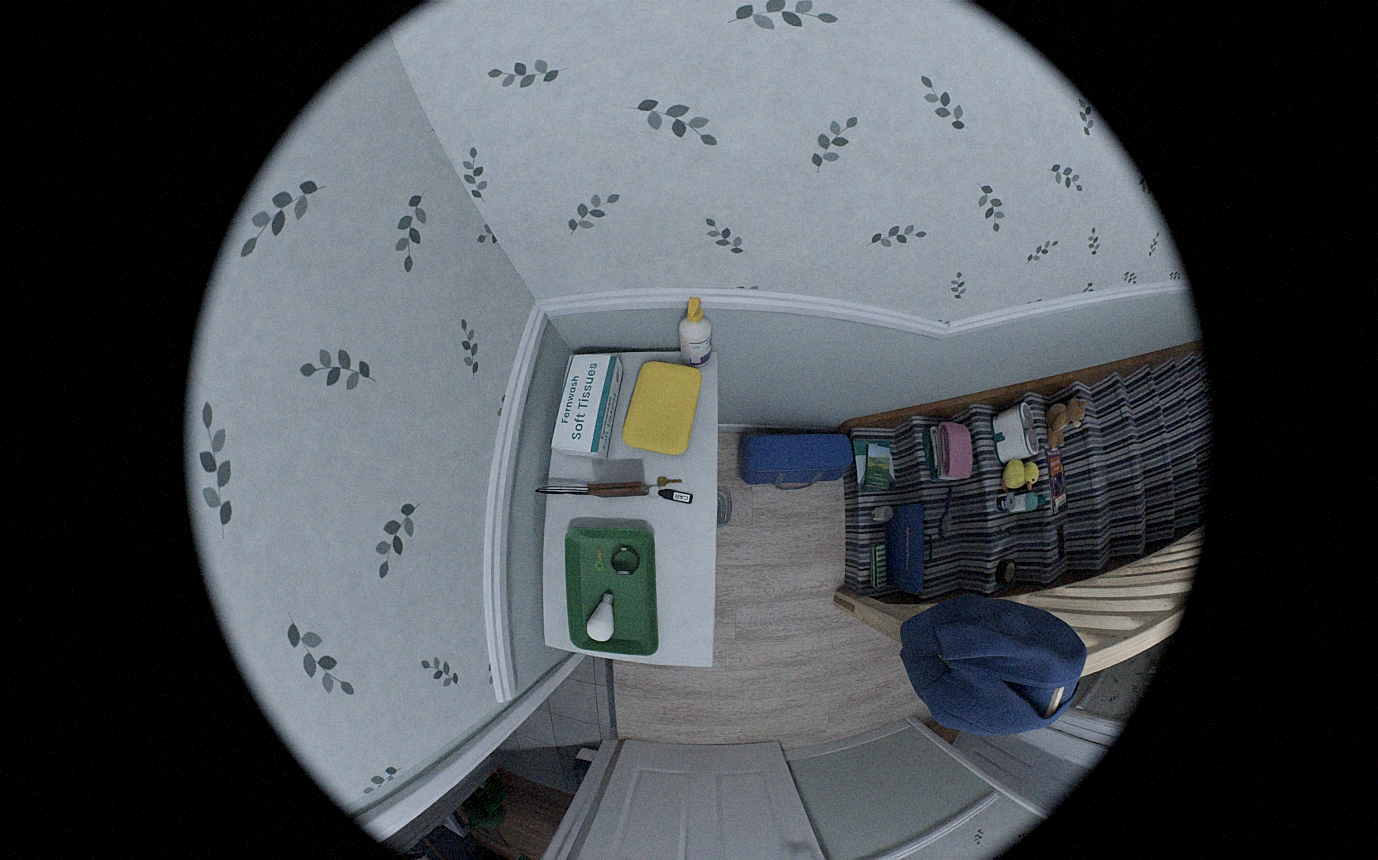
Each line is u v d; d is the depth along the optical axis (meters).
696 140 0.256
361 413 0.183
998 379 0.737
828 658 1.160
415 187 0.163
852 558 1.236
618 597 0.560
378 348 0.198
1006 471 0.767
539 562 0.607
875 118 0.174
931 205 0.275
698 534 0.602
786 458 1.184
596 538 0.596
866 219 0.346
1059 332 0.388
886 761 0.672
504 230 0.364
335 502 0.140
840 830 0.318
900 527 1.026
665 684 1.142
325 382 0.127
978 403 0.895
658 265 0.496
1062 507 0.553
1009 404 0.837
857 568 1.142
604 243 0.435
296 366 0.084
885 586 1.081
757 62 0.136
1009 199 0.180
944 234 0.317
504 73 0.100
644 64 0.141
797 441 1.203
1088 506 0.431
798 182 0.308
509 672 0.377
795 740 1.006
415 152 0.128
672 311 0.635
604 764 0.794
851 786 0.580
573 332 0.701
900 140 0.192
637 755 0.888
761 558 1.325
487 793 0.591
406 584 0.227
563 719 1.045
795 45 0.103
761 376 0.933
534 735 0.984
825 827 0.362
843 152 0.242
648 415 0.604
